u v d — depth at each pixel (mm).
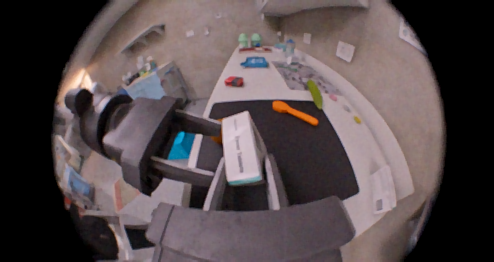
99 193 668
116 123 60
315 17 357
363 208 127
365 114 273
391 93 138
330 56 411
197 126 128
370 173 170
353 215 127
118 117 63
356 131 254
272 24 990
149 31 678
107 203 640
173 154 1121
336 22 238
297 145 235
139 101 89
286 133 256
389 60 94
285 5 400
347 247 229
